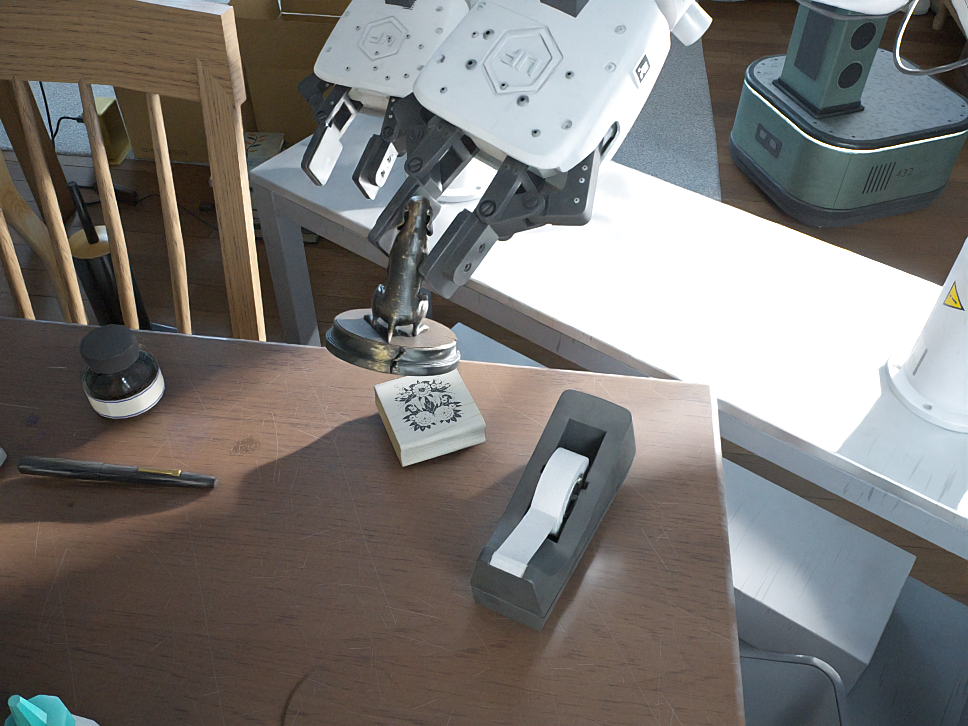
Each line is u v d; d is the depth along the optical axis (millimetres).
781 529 1174
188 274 1932
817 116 1931
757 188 2201
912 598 1216
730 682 512
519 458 629
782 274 985
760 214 2121
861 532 1172
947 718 1096
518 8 432
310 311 1294
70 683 507
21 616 536
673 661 521
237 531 582
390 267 431
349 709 498
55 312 1838
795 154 1969
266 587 553
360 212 1060
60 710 380
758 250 1016
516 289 961
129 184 2179
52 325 723
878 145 1871
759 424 837
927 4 2928
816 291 965
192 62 813
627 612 543
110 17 806
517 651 524
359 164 647
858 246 2035
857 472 797
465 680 511
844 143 1871
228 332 1801
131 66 835
